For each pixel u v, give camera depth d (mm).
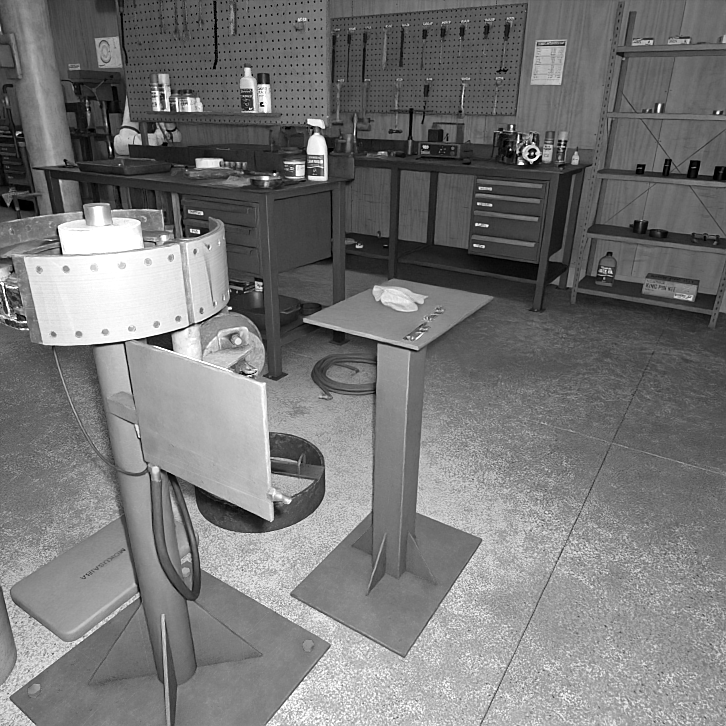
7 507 1885
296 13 2727
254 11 2848
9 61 3337
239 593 1552
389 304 1327
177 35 3165
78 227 887
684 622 1494
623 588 1601
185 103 3172
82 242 866
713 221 3724
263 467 782
